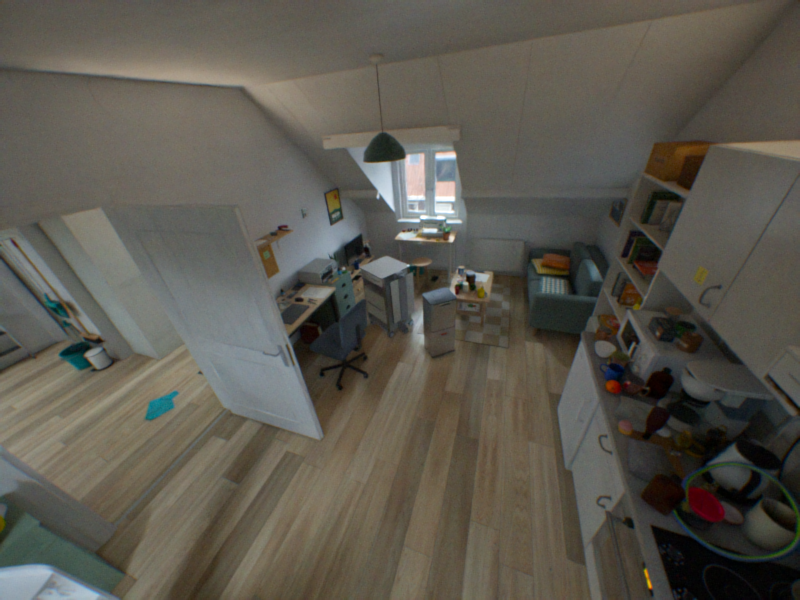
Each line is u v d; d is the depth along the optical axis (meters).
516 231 4.345
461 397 2.765
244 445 2.518
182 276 1.889
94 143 1.705
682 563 1.019
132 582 1.788
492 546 1.797
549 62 1.869
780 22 1.475
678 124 2.196
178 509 2.122
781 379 0.784
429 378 2.999
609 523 1.283
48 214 1.565
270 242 2.832
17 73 1.416
